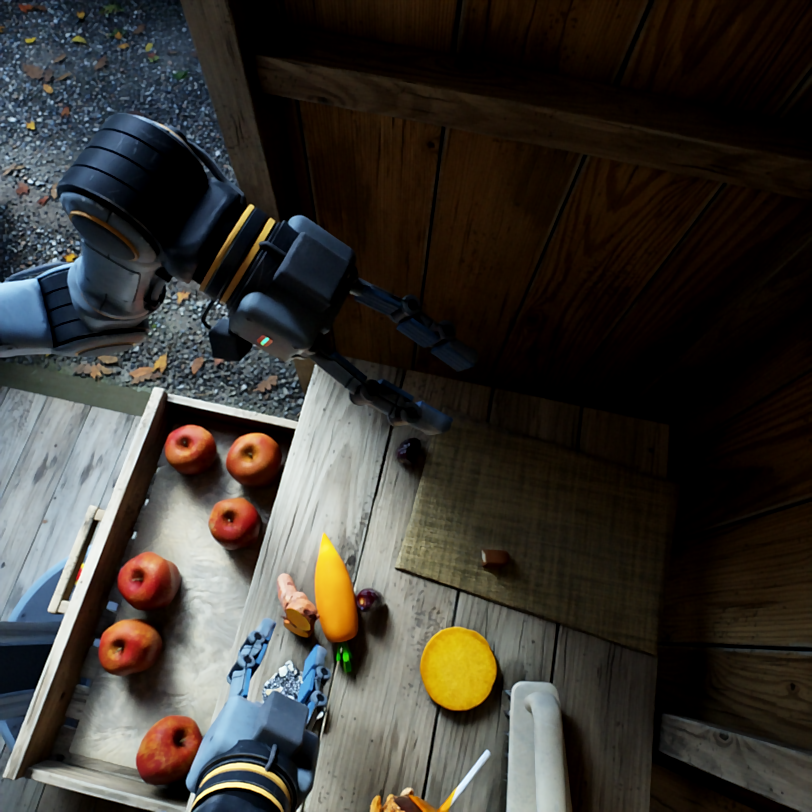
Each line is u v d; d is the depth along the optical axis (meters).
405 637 0.626
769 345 0.669
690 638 0.706
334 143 0.596
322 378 0.733
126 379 1.792
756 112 0.467
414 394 0.730
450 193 0.628
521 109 0.463
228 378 1.804
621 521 0.677
